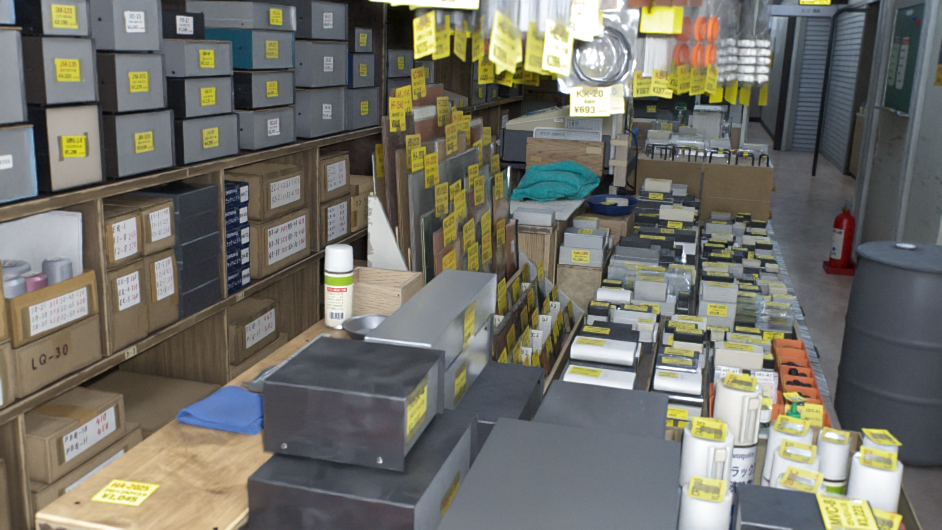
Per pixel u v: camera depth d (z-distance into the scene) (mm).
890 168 5368
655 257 2246
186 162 1922
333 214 2691
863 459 1057
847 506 889
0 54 1387
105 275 1667
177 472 885
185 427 988
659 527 778
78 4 1547
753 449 1174
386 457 821
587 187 2546
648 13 901
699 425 1087
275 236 2333
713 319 2084
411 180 1466
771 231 3435
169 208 1856
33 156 1469
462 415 958
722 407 1169
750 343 1881
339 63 2654
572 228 2268
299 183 2444
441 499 880
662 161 3414
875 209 5698
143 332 1807
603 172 3044
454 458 914
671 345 1873
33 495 1556
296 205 2444
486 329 1243
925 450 3111
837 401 3350
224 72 2031
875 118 5891
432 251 1529
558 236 2226
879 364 3130
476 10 738
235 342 2193
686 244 2496
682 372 1589
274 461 839
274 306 2374
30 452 1573
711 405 1636
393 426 812
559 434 958
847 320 3282
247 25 2128
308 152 2544
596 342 1680
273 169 2498
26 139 1459
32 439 1566
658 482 859
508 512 794
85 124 1592
